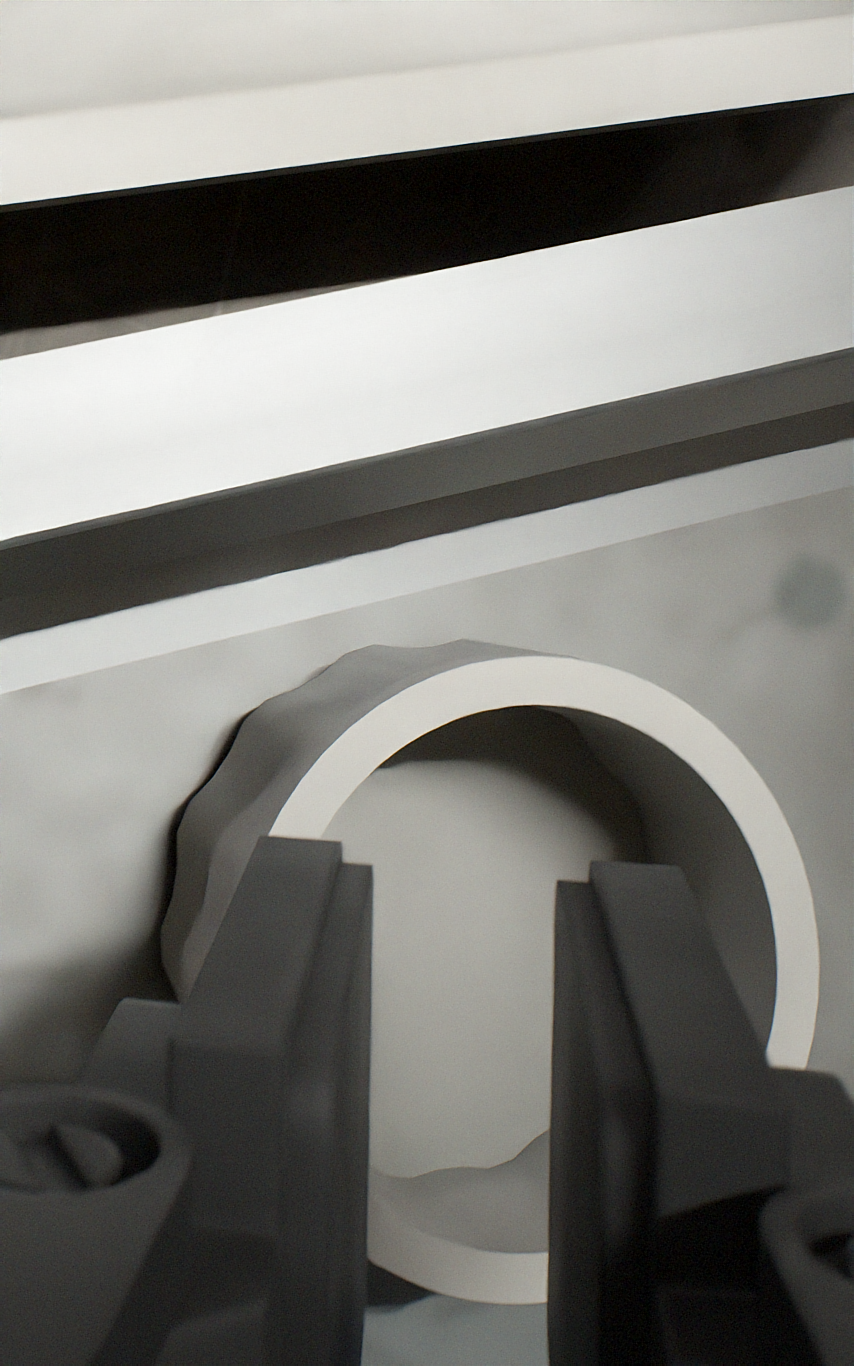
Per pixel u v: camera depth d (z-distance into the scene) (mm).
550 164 162
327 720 134
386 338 128
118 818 148
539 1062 150
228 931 92
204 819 141
